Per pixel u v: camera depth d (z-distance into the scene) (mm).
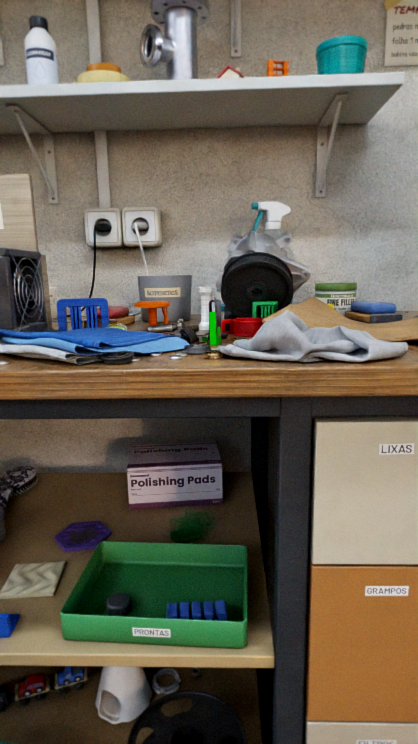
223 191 1074
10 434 1217
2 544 828
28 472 1056
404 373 449
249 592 690
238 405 499
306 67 1015
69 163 1072
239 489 1023
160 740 787
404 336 623
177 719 824
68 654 583
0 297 621
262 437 1107
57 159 1071
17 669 1016
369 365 453
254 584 708
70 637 601
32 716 906
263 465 1122
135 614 645
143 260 1002
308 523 524
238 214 1083
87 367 470
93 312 768
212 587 698
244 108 923
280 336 473
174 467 933
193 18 889
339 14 991
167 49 882
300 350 466
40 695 933
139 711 901
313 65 1013
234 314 823
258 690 977
